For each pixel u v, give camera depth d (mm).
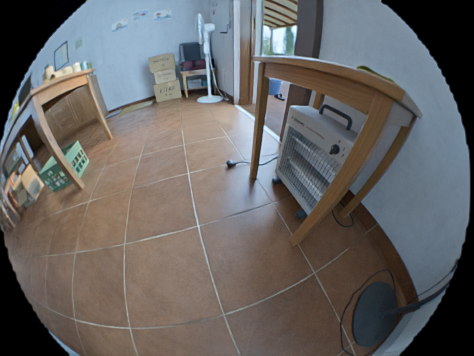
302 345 239
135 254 440
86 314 226
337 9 207
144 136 1096
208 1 1170
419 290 156
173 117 1376
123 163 833
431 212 188
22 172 942
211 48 1886
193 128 1142
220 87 2058
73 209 552
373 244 436
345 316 274
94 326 205
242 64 1250
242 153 869
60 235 424
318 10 269
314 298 341
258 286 386
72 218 510
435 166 164
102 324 226
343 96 180
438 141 132
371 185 380
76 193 639
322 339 239
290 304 339
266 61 305
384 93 103
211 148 912
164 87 1879
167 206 598
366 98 143
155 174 745
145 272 399
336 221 531
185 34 1566
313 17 311
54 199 589
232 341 268
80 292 279
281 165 607
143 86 1969
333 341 223
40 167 968
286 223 541
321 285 367
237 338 275
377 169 346
